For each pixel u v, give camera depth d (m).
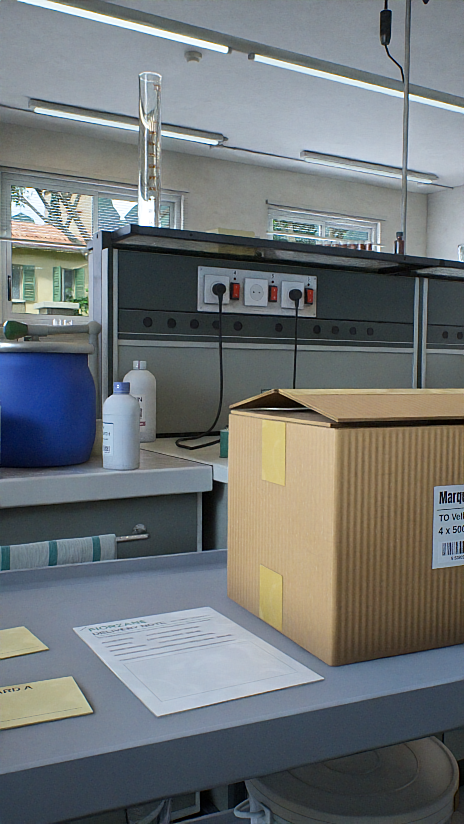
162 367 2.224
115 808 0.463
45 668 0.638
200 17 4.117
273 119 5.780
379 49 4.505
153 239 2.220
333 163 6.761
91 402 1.606
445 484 0.685
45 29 4.280
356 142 6.343
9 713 0.550
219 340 2.271
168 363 2.233
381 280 2.625
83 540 1.429
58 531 1.468
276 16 4.097
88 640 0.700
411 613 0.677
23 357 1.516
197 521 1.624
